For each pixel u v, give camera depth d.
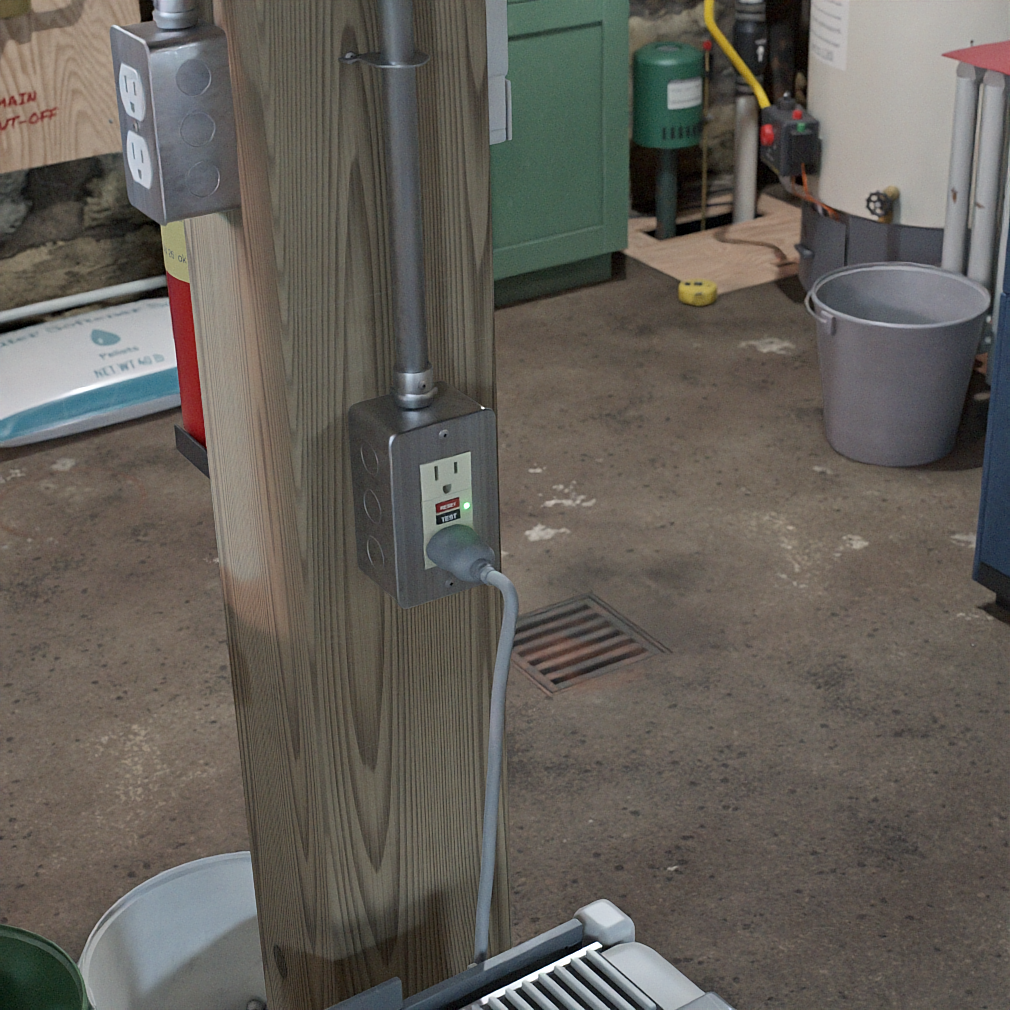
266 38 0.988
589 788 2.311
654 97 3.912
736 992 1.982
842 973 2.004
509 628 1.064
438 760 1.248
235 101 1.035
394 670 1.199
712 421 3.239
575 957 1.150
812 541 2.853
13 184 3.550
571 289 3.810
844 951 2.035
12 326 3.664
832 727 2.414
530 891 2.139
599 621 2.662
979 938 2.047
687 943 2.053
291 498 1.117
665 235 4.097
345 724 1.194
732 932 2.068
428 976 1.322
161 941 1.780
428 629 1.201
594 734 2.413
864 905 2.102
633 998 1.124
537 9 3.454
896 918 2.081
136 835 2.247
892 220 3.359
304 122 1.018
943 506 2.943
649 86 3.907
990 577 2.621
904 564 2.783
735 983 1.995
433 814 1.265
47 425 3.176
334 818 1.220
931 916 2.082
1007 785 2.293
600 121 3.635
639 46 4.199
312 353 1.076
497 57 1.107
